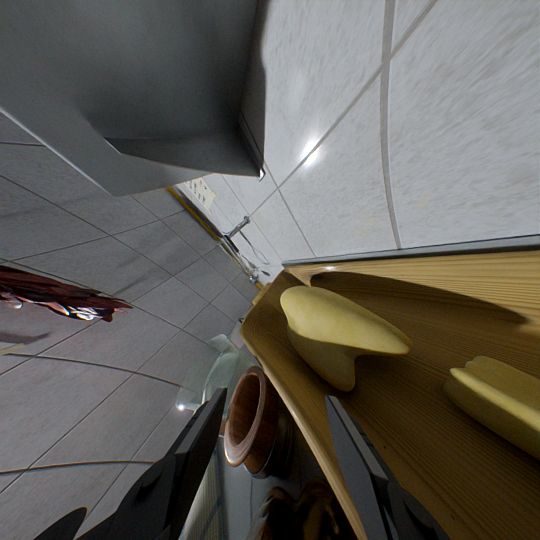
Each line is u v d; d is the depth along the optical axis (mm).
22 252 563
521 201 182
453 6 146
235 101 250
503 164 171
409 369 196
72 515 53
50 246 583
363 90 180
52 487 615
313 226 341
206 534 224
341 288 337
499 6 142
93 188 640
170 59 172
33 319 568
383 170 205
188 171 303
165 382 738
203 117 232
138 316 678
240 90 244
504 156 168
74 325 599
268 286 455
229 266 956
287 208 353
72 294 547
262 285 1138
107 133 187
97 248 627
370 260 288
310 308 254
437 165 183
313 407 171
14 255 558
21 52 139
